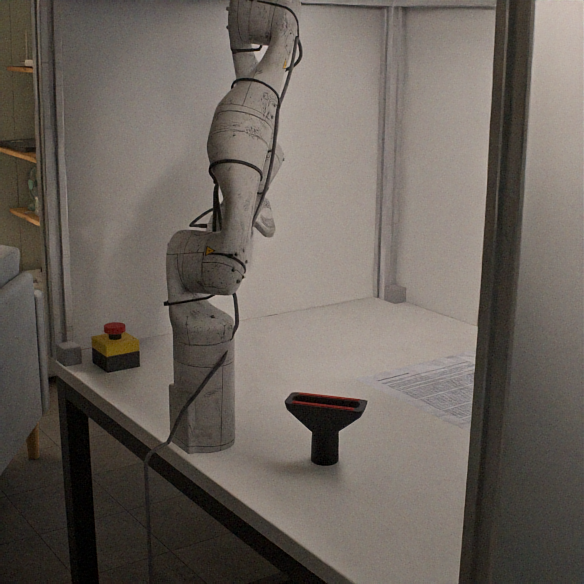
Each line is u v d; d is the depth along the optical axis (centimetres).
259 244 207.7
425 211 216.2
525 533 91.2
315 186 212.9
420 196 216.9
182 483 145.1
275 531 122.1
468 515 91.5
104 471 332.1
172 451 144.0
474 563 92.6
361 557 114.6
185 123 190.8
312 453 140.1
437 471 138.0
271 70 144.4
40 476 326.7
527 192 80.4
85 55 175.5
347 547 116.9
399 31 212.4
